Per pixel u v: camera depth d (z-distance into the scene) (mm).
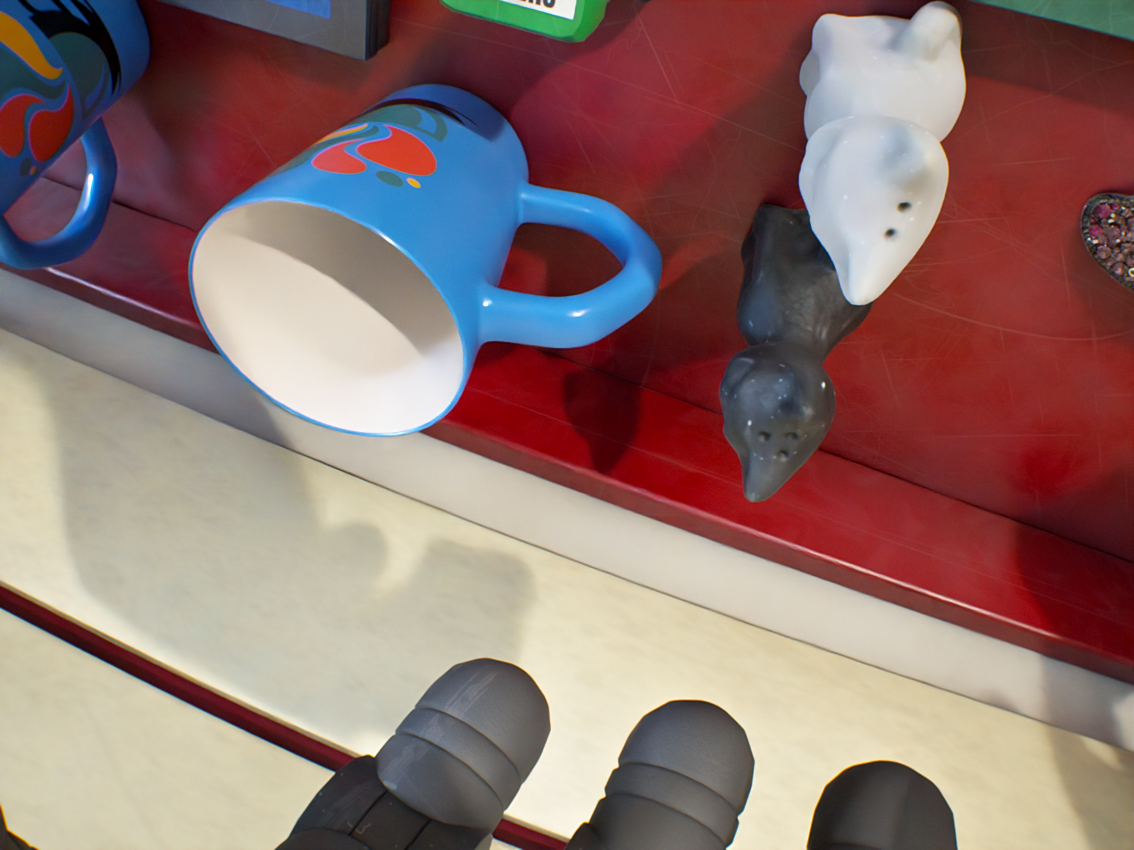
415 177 214
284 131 313
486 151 251
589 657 251
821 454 341
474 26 257
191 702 225
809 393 189
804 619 299
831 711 251
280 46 285
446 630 249
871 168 148
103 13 268
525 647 249
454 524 277
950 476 330
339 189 194
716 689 250
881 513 323
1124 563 327
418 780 92
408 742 97
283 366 253
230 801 200
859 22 214
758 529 306
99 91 276
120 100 328
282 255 257
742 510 311
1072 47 202
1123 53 198
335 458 313
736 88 245
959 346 284
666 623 264
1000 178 236
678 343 328
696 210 282
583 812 216
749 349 212
